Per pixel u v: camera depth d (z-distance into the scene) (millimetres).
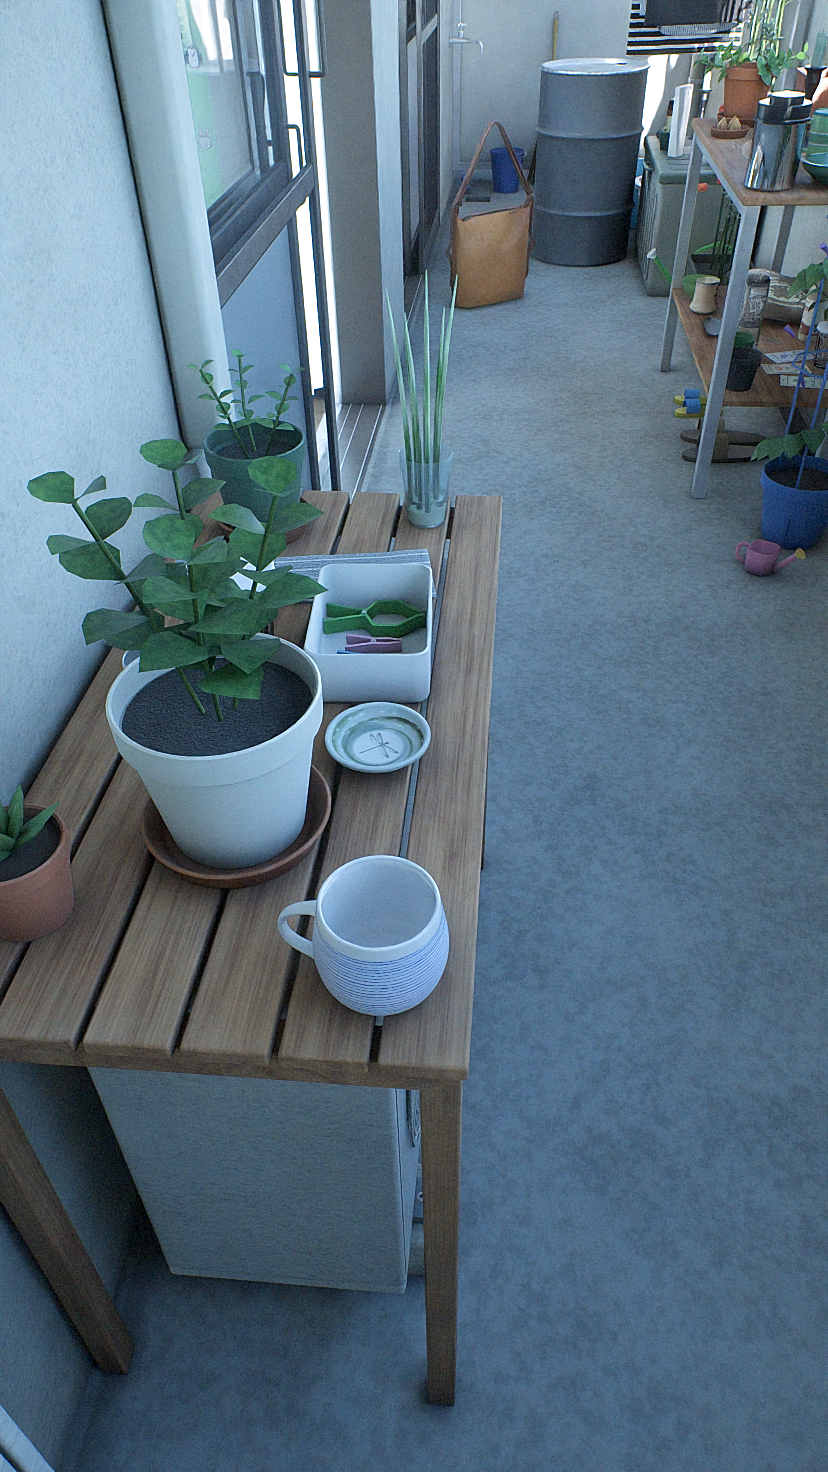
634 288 4317
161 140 1072
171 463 666
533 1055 1448
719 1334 1169
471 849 813
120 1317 1111
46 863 704
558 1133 1357
